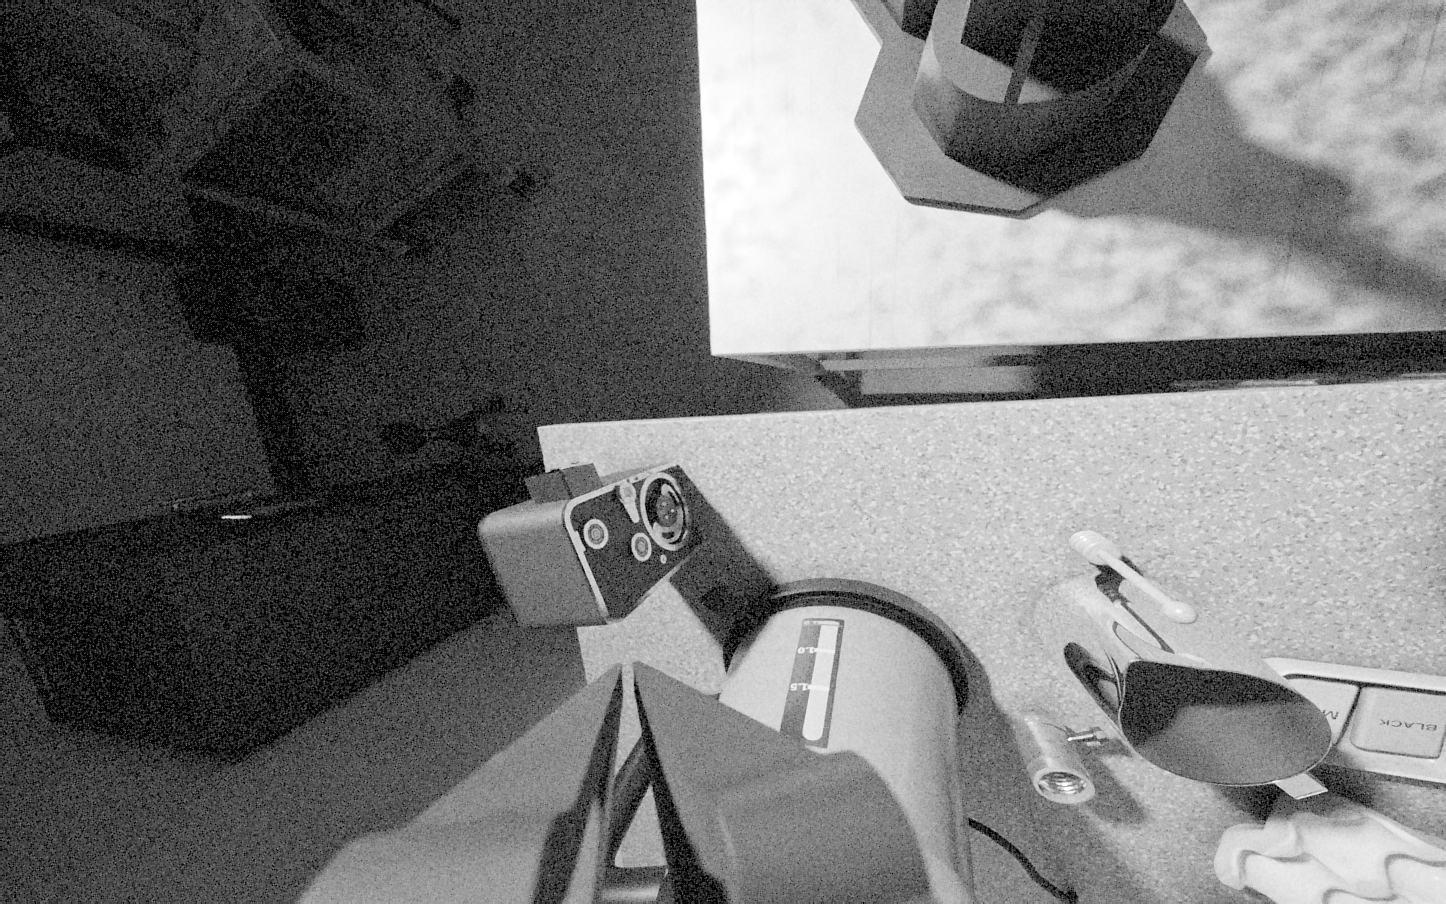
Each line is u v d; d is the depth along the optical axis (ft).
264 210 3.496
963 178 1.197
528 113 4.178
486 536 0.854
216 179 3.448
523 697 2.794
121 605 2.302
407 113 3.165
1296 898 1.013
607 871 0.767
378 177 3.776
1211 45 1.050
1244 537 0.975
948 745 0.832
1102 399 0.990
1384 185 1.028
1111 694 0.788
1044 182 1.156
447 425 4.467
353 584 2.943
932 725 0.845
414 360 5.078
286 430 5.691
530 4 3.972
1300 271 1.094
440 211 4.610
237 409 5.282
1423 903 0.953
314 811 2.073
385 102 3.019
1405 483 0.891
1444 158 0.997
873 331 1.357
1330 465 0.913
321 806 2.097
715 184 1.379
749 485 1.228
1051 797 0.987
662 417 4.484
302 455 5.824
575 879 0.236
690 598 1.349
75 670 2.395
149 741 2.523
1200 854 1.139
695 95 3.799
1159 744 0.835
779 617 1.138
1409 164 1.012
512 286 4.587
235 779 2.289
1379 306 1.072
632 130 3.983
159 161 2.868
